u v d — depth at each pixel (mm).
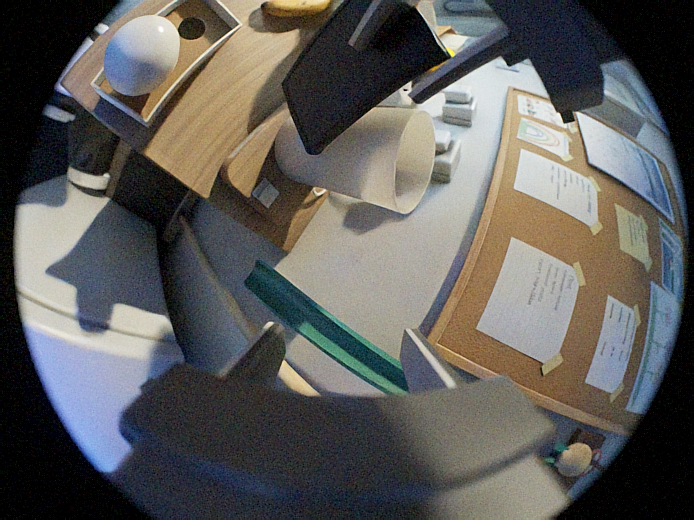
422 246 268
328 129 125
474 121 320
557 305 154
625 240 114
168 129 129
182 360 241
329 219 352
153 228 604
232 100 169
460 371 187
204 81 132
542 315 160
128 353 153
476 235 226
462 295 212
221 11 76
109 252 263
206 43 94
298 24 163
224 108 167
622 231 120
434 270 249
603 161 153
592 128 174
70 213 172
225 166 187
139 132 105
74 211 191
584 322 127
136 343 179
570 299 147
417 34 57
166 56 52
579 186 178
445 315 206
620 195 130
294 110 138
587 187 170
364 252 299
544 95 253
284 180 249
